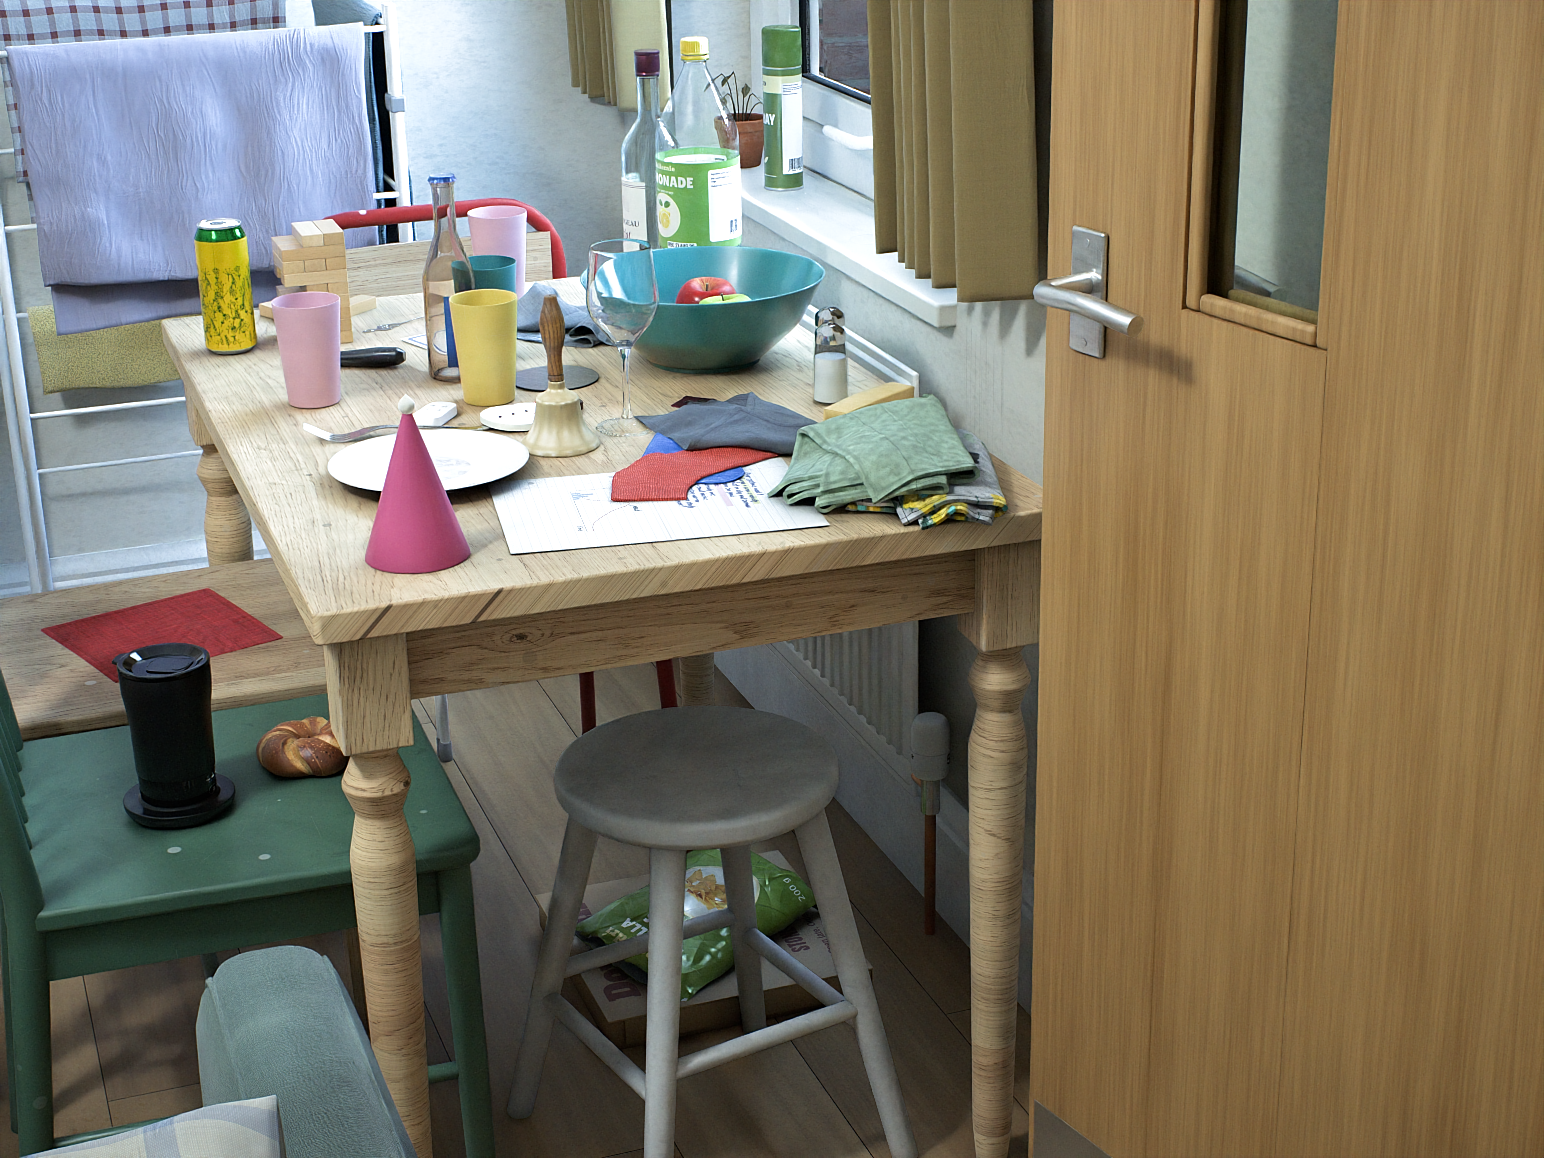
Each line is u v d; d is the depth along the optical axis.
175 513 3.958
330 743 2.462
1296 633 1.867
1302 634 1.861
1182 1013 2.092
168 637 2.813
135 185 3.122
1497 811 1.724
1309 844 1.904
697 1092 2.723
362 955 2.242
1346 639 1.820
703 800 2.402
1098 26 1.917
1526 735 1.685
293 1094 1.646
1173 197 1.883
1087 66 1.939
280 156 3.164
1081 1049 2.236
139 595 2.945
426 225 3.942
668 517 2.280
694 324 2.652
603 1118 2.678
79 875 2.264
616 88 3.661
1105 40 1.914
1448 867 1.778
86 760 2.502
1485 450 1.663
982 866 2.437
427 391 2.694
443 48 3.856
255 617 2.869
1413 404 1.712
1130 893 2.121
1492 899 1.746
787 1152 2.611
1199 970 2.059
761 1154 2.608
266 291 3.259
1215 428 1.898
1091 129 1.951
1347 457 1.779
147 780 2.346
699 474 2.382
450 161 3.920
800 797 2.400
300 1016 1.741
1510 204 1.600
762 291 2.861
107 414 3.866
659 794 2.418
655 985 2.399
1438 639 1.739
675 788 2.431
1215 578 1.935
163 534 3.962
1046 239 2.570
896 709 3.025
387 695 2.134
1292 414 1.820
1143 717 2.053
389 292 3.219
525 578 2.139
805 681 3.355
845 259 3.064
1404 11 1.644
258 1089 1.664
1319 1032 1.941
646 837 2.362
